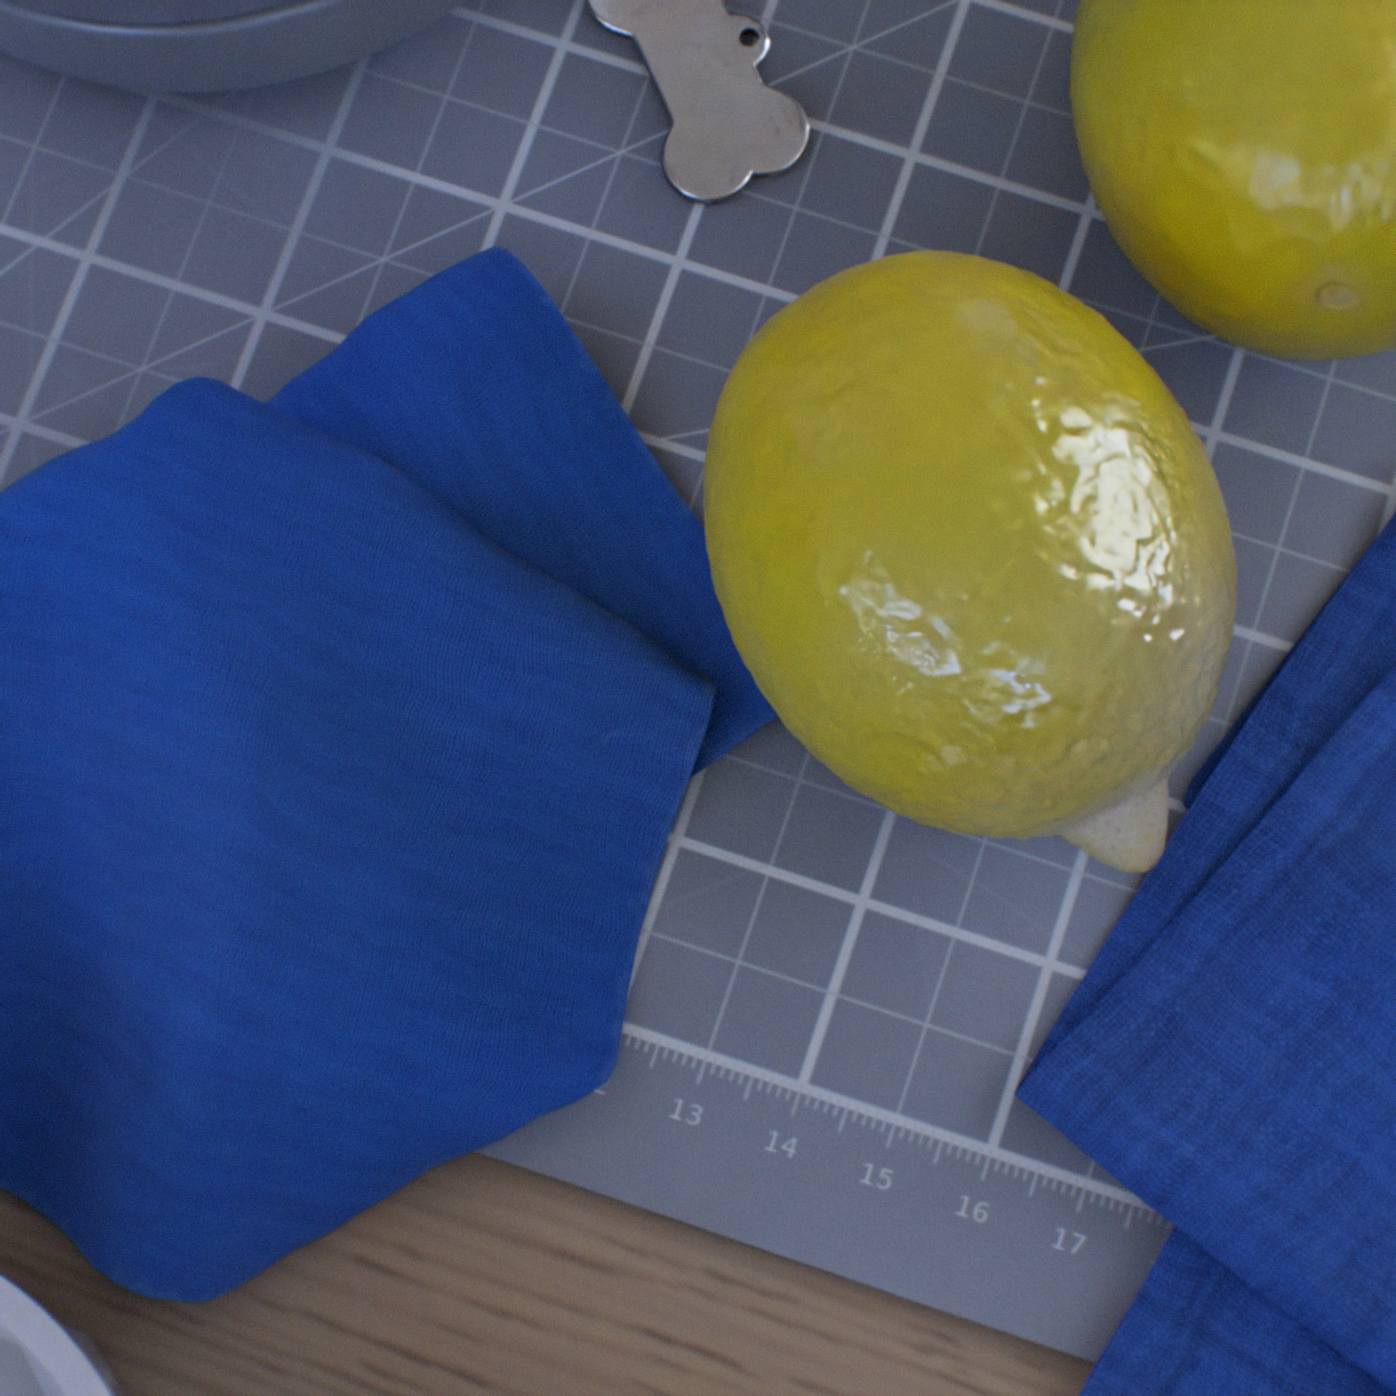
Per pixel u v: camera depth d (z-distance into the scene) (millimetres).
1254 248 389
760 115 440
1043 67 446
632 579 424
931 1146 408
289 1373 402
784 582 376
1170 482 374
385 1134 397
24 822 401
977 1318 403
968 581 365
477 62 444
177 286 435
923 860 417
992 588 365
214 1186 391
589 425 425
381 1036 396
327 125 442
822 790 419
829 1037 411
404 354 418
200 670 390
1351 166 380
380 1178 400
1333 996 406
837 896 416
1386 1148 401
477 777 410
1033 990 413
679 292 436
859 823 418
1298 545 429
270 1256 400
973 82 445
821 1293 406
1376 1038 404
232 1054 389
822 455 371
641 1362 404
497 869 410
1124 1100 403
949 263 382
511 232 438
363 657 406
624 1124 408
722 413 388
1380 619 423
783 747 421
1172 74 390
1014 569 365
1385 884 409
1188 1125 402
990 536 365
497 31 445
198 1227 392
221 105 442
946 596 366
